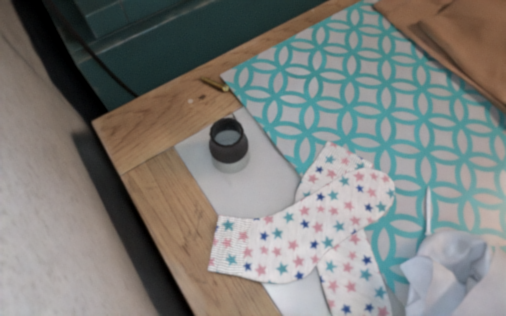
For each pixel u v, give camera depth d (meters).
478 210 0.359
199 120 0.419
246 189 0.378
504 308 0.272
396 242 0.345
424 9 0.496
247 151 0.372
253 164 0.392
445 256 0.317
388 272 0.332
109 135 0.411
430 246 0.321
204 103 0.431
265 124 0.412
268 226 0.356
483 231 0.349
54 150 0.332
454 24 0.473
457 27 0.470
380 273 0.329
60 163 0.327
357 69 0.449
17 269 0.155
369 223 0.349
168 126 0.416
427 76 0.443
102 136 0.410
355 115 0.416
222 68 0.457
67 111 0.524
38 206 0.219
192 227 0.358
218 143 0.341
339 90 0.434
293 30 0.488
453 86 0.436
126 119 0.421
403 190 0.371
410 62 0.454
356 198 0.363
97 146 0.615
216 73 0.453
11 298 0.140
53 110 0.430
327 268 0.336
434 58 0.458
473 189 0.370
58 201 0.261
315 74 0.446
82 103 0.765
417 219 0.356
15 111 0.282
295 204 0.364
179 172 0.387
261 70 0.450
